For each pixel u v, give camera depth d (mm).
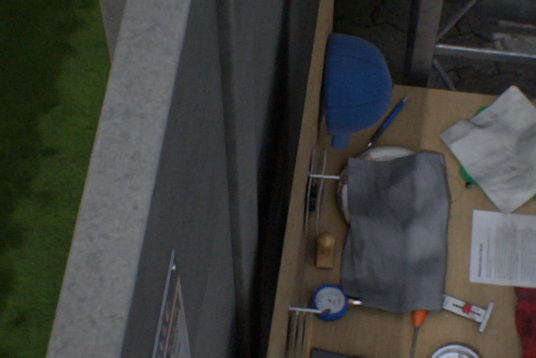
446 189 2727
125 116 1299
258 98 2235
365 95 2483
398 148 2777
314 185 2737
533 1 2739
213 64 1595
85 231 1245
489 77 3878
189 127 1456
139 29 1343
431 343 2617
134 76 1319
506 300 2655
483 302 2654
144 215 1253
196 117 1502
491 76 3880
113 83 1315
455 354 2603
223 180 1855
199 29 1442
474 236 2716
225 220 1945
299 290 2629
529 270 2679
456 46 2821
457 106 2850
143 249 1248
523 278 2672
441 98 2859
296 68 3109
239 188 1938
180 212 1466
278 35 2487
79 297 1217
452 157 2796
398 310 2630
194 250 1628
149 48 1333
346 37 2520
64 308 1212
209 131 1634
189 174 1501
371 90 2485
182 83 1366
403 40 3936
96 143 1287
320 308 2634
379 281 2667
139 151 1282
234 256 2128
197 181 1578
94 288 1220
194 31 1407
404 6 3990
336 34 2531
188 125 1447
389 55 3914
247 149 1937
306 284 2675
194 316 1709
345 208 2718
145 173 1271
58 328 1204
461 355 2601
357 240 2694
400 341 2620
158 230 1325
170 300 1443
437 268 2658
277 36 2468
